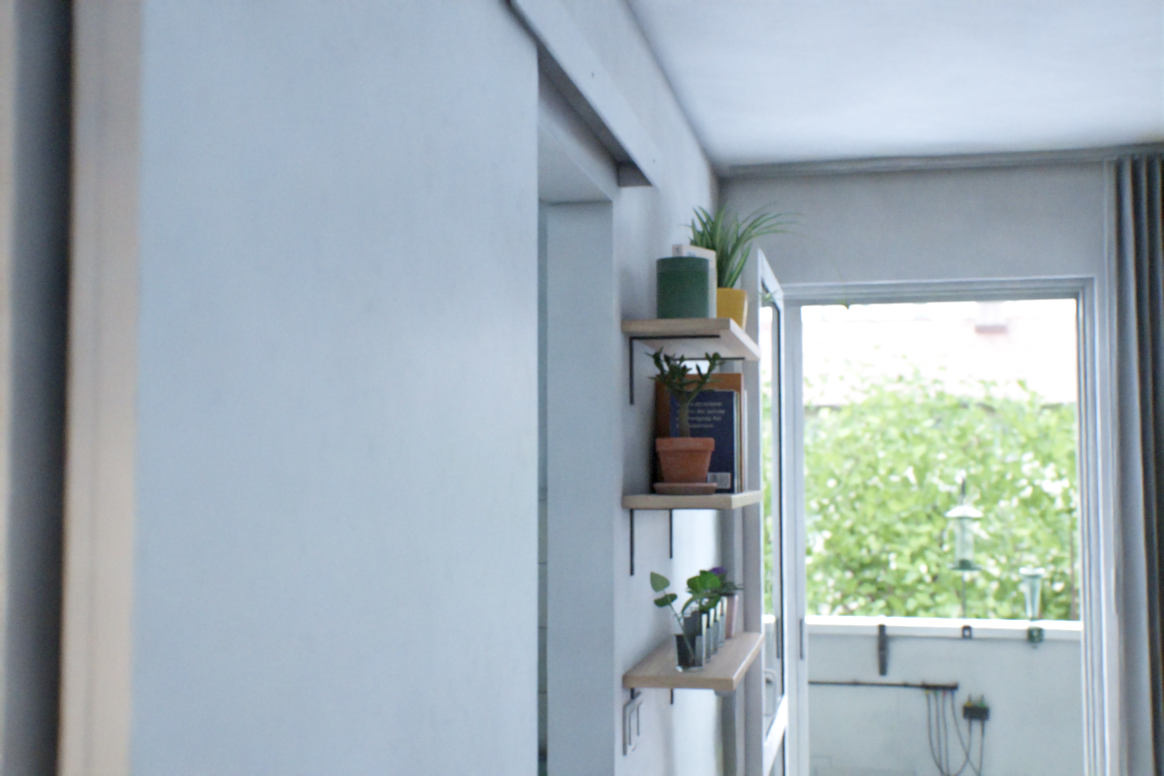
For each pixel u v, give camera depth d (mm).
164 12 793
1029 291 4127
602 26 2417
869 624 5701
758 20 2767
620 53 2589
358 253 1085
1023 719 5595
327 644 1014
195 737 817
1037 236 4048
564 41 1743
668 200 3181
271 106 932
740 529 3258
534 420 1642
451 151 1331
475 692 1386
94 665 753
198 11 833
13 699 745
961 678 5651
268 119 927
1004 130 3669
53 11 790
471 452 1383
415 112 1227
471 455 1383
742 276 3308
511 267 1547
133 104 767
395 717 1155
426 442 1244
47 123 782
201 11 837
